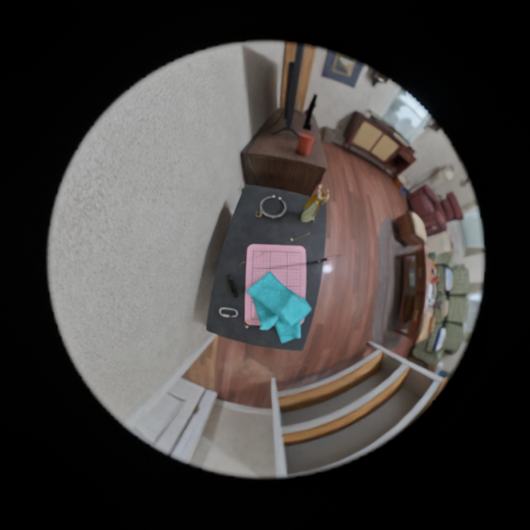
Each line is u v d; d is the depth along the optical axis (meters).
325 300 0.862
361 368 0.509
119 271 0.097
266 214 0.329
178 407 0.314
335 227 0.970
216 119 0.169
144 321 0.147
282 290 0.286
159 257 0.193
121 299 0.098
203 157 0.220
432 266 0.455
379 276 0.893
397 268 0.906
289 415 0.403
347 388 0.472
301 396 0.483
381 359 0.507
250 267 0.311
